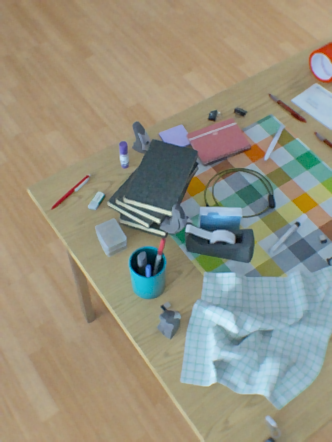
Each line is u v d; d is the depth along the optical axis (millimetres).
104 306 2112
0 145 2540
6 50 2888
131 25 3002
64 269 2196
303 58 1766
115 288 1325
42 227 2302
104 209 1448
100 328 2064
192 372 1215
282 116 1630
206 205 1446
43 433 1861
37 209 2350
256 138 1583
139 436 1858
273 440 1132
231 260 1368
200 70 2816
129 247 1387
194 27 2997
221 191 1481
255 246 1390
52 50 2890
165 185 1356
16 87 2742
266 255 1376
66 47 2903
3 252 2236
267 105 1654
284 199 1468
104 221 1428
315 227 1421
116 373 1972
